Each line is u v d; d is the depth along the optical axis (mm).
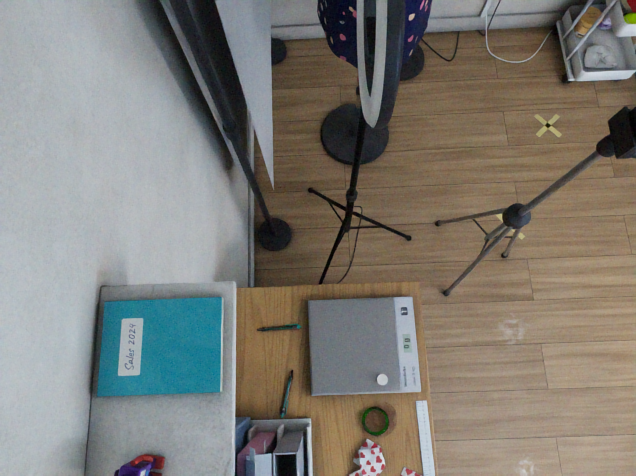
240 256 1853
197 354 633
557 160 2220
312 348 1271
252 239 2102
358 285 1348
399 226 2159
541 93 2317
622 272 2070
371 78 856
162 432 622
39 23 554
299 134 2300
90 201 659
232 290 669
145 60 898
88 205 653
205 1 1165
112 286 677
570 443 1893
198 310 649
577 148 2233
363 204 2193
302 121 2318
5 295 475
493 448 1897
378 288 1344
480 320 2034
